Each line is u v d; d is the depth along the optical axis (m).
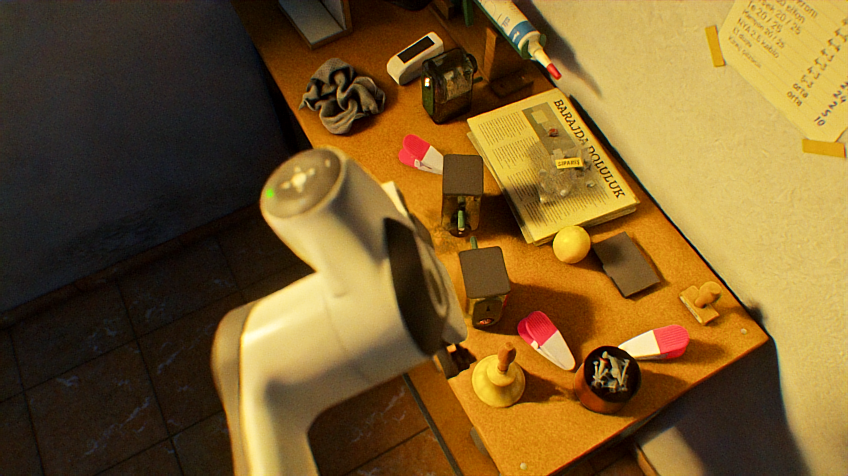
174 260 2.068
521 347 1.008
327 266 0.441
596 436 0.941
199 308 1.986
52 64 1.367
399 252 0.454
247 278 2.037
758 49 0.809
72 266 1.900
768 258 0.960
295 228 0.446
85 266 1.929
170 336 1.939
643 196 1.151
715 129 0.942
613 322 1.030
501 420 0.952
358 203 0.455
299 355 0.438
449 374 0.644
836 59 0.720
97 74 1.440
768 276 0.977
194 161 1.812
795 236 0.892
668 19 0.931
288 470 0.402
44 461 1.758
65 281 1.937
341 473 1.745
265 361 0.442
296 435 0.442
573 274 1.072
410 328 0.432
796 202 0.864
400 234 0.467
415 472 1.747
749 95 0.857
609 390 0.913
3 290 1.833
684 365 0.995
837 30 0.704
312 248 0.445
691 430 1.416
